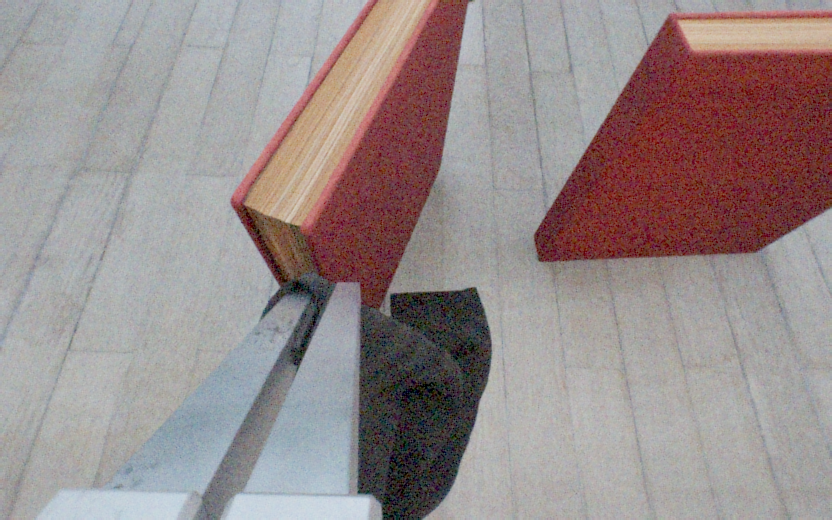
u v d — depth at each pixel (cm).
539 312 35.2
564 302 35.7
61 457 29.3
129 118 41.7
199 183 38.9
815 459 31.4
